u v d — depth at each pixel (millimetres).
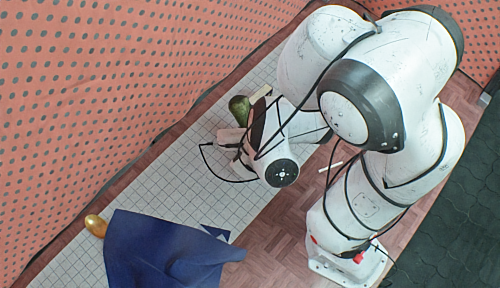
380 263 976
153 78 963
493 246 1721
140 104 996
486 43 1116
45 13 595
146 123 1072
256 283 969
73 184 955
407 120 411
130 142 1053
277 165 773
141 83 945
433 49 411
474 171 1914
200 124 1174
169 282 930
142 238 1017
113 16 735
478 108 1203
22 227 873
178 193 1076
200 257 972
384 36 417
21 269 961
